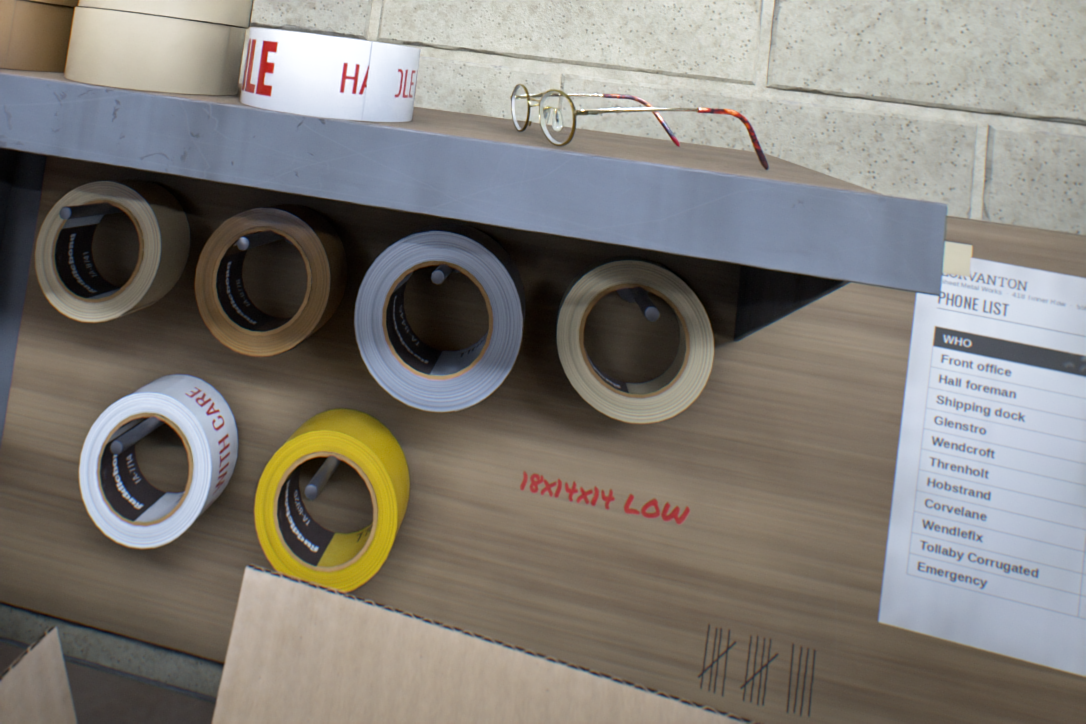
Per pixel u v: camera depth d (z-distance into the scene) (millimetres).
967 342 522
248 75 423
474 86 633
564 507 556
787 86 592
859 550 523
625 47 615
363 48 407
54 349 633
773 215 312
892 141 575
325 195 343
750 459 539
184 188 627
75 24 449
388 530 514
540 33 627
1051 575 502
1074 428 508
